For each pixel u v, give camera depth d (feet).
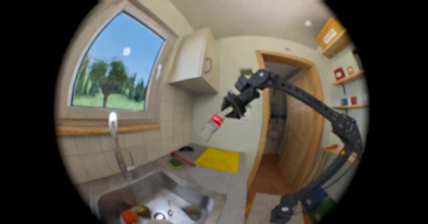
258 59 2.119
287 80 4.579
